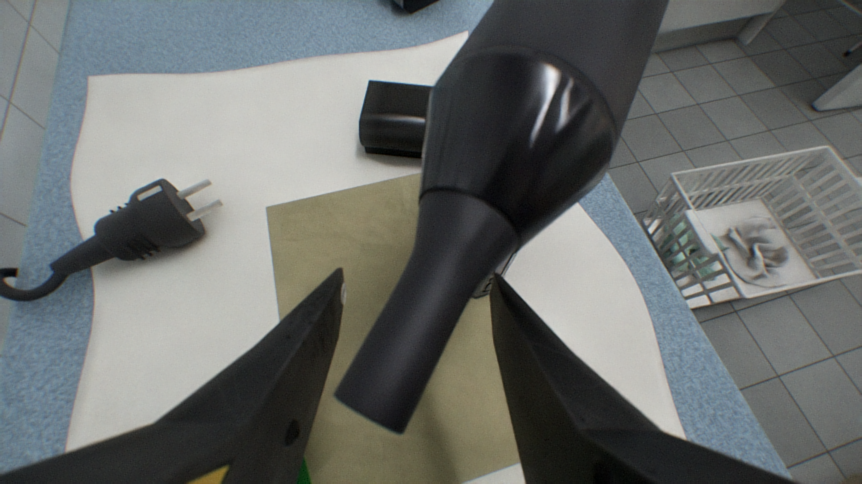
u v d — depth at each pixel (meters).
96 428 0.177
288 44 0.299
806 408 1.018
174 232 0.197
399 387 0.058
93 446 0.055
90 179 0.237
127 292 0.206
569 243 0.226
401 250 0.221
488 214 0.067
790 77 1.594
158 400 0.183
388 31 0.309
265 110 0.267
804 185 1.346
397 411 0.057
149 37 0.298
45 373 0.188
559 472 0.076
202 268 0.214
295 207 0.232
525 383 0.091
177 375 0.188
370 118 0.224
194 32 0.302
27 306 0.202
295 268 0.215
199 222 0.220
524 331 0.092
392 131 0.225
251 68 0.284
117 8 0.313
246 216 0.229
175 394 0.184
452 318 0.065
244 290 0.208
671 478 0.050
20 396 0.183
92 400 0.182
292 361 0.081
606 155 0.075
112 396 0.183
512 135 0.067
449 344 0.198
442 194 0.070
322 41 0.302
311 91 0.276
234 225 0.226
